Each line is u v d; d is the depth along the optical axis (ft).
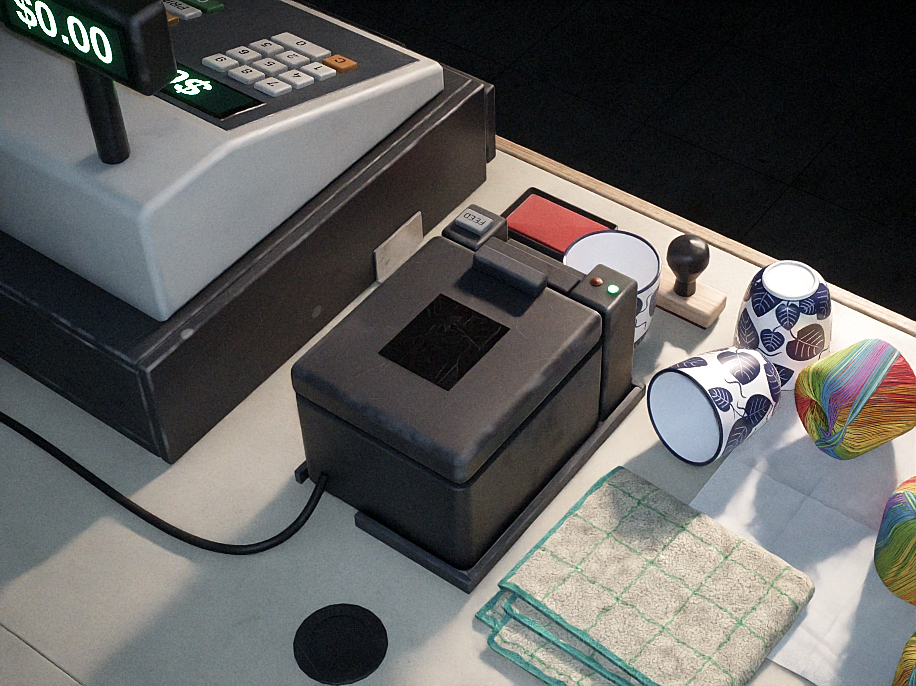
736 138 9.319
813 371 3.646
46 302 3.722
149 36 3.139
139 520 3.695
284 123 3.710
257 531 3.661
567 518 3.597
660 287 4.080
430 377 3.406
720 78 9.728
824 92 9.596
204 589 3.552
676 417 3.804
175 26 4.095
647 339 4.044
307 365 3.447
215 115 3.665
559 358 3.444
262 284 3.787
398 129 4.127
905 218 8.782
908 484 3.404
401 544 3.571
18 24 3.358
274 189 3.774
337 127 3.880
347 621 3.478
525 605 3.445
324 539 3.638
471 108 4.246
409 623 3.470
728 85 9.677
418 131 4.118
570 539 3.548
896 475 3.704
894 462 3.731
